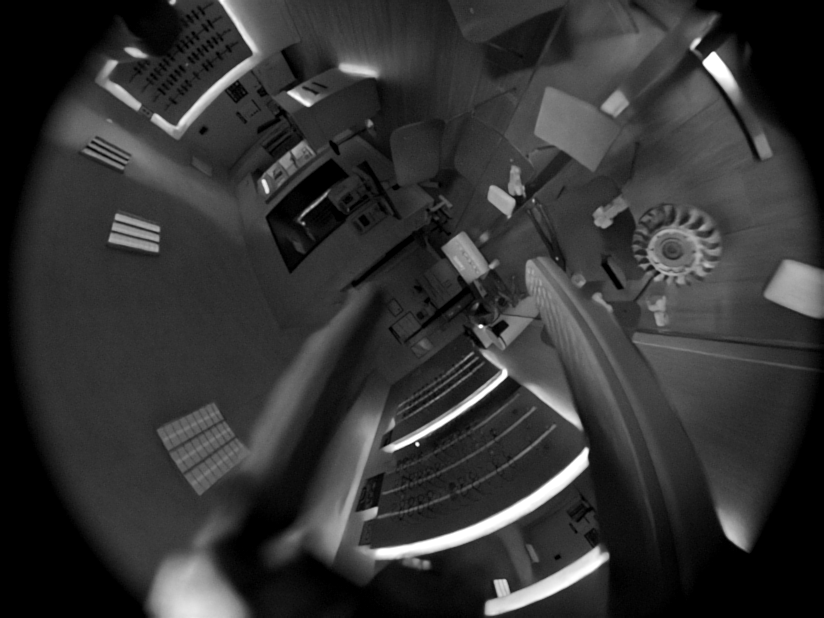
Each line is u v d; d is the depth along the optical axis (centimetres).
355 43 50.3
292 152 238.5
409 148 58.8
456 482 73.8
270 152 98.2
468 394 168.0
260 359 160.0
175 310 69.9
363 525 59.6
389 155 221.2
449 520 47.9
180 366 57.2
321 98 81.6
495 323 189.6
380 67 71.8
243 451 67.9
